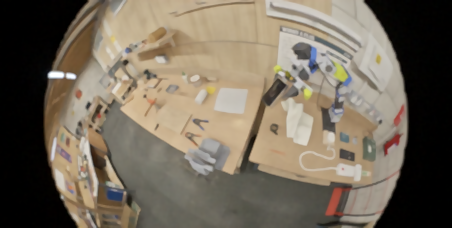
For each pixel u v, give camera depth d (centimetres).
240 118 69.2
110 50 97.4
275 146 57.6
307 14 21.5
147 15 45.3
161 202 125.5
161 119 77.7
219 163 57.3
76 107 137.3
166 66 100.3
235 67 74.1
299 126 57.1
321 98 57.6
